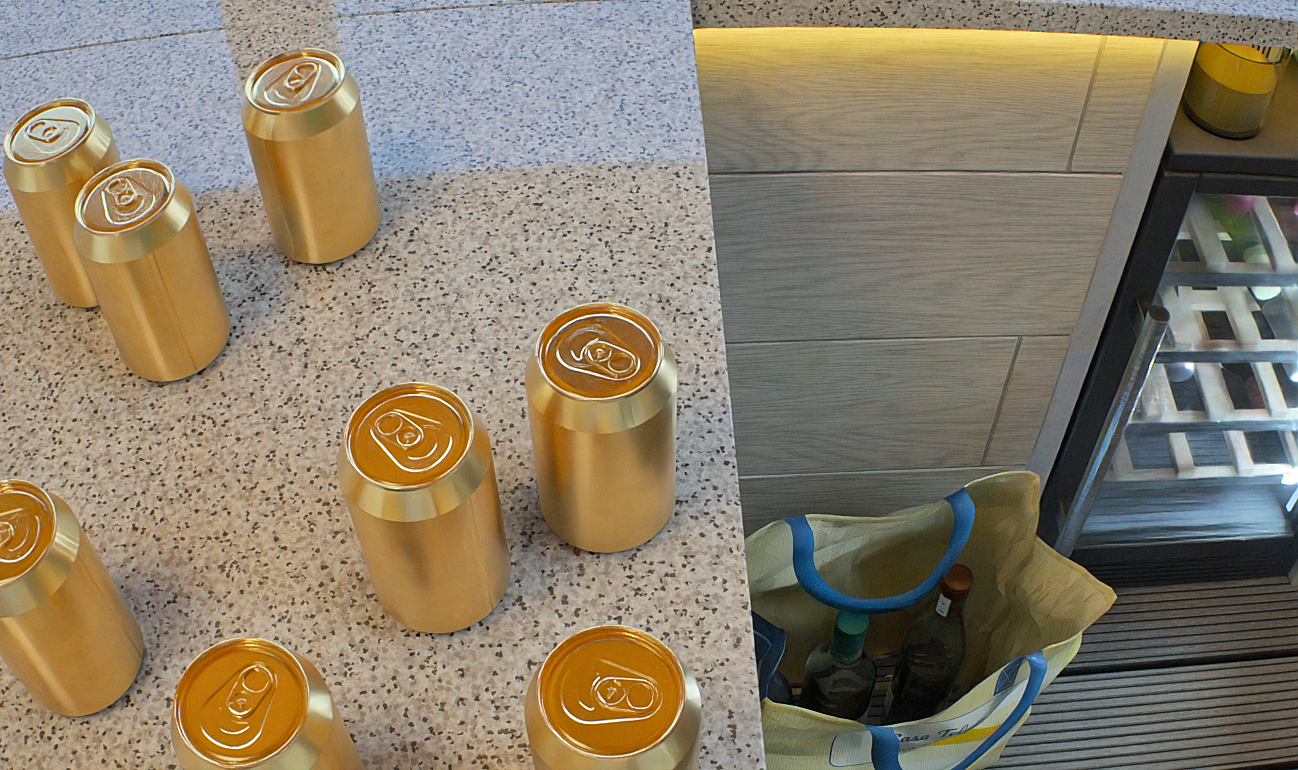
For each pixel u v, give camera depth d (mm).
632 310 616
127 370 737
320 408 726
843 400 1378
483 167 830
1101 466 1407
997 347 1325
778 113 1068
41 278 776
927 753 1406
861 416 1401
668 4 928
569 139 846
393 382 736
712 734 631
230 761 494
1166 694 1684
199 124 853
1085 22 968
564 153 838
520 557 679
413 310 765
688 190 823
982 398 1390
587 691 517
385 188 819
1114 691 1685
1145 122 1090
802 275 1225
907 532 1471
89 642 581
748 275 1221
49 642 560
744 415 1387
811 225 1174
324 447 712
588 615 663
